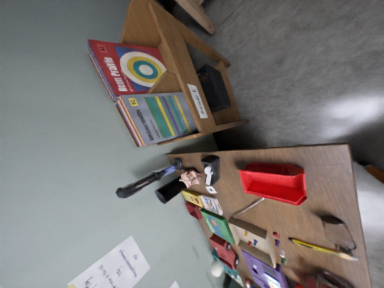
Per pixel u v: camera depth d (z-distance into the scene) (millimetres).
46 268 344
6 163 327
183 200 752
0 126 330
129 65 511
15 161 338
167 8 975
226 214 549
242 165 377
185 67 455
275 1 617
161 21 401
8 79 354
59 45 450
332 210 265
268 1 633
